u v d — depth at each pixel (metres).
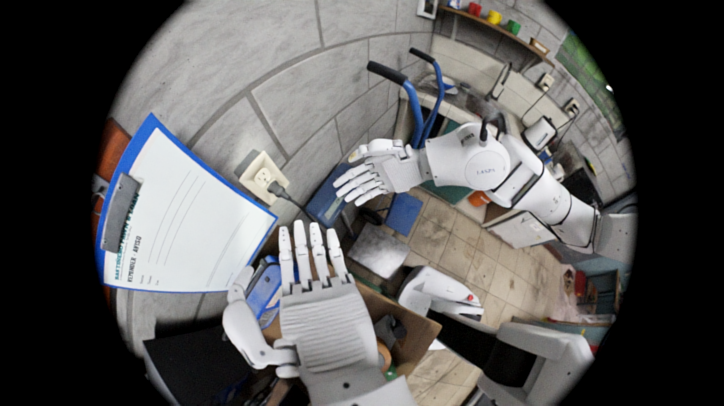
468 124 0.185
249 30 0.085
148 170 0.053
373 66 0.285
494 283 1.077
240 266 0.261
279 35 0.127
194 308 0.187
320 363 0.066
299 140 0.338
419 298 0.829
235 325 0.060
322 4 0.120
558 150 0.501
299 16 0.119
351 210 1.095
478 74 0.633
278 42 0.136
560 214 0.127
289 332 0.082
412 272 0.924
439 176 0.197
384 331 0.306
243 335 0.058
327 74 0.276
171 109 0.067
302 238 0.174
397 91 0.676
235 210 0.205
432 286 0.784
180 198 0.105
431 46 0.644
